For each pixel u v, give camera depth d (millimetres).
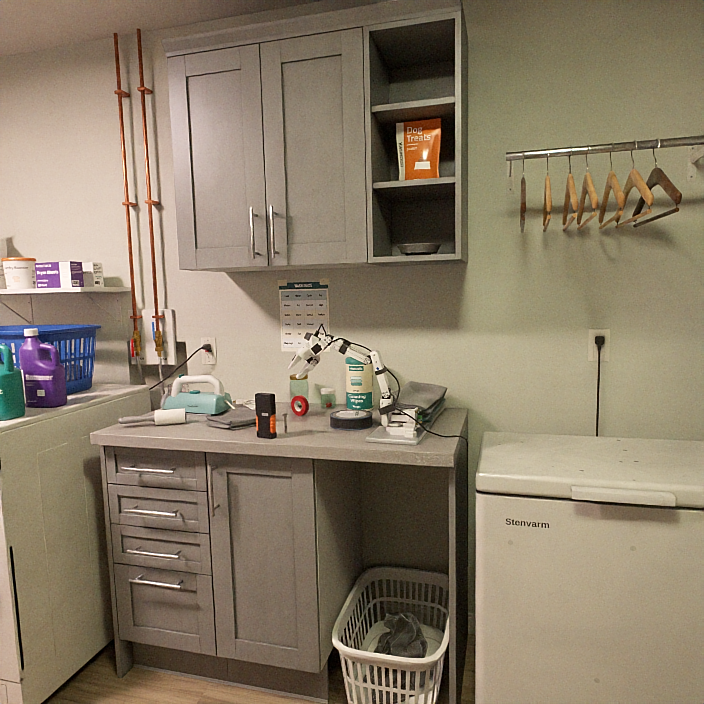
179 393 2117
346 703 1822
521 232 1878
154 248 2316
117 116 2338
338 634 1799
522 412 2030
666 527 1414
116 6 2056
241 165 1869
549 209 1480
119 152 2356
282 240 1853
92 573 2008
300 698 1849
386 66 1947
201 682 1937
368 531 2251
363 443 1629
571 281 1933
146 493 1844
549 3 1850
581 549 1478
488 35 1913
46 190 2478
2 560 1672
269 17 2112
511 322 2004
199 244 1946
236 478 1753
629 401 1928
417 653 1854
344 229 1799
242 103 1834
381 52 1851
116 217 2397
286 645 1776
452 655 1618
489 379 2049
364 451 1575
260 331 2276
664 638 1447
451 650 1617
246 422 1849
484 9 1906
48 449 1811
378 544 2245
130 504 1876
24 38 2292
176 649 1966
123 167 2299
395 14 1664
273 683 1873
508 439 1852
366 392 2043
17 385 1736
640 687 1478
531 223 1946
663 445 1741
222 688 1905
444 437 1673
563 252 1929
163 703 1842
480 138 1959
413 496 2181
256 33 1781
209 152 1895
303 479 1682
